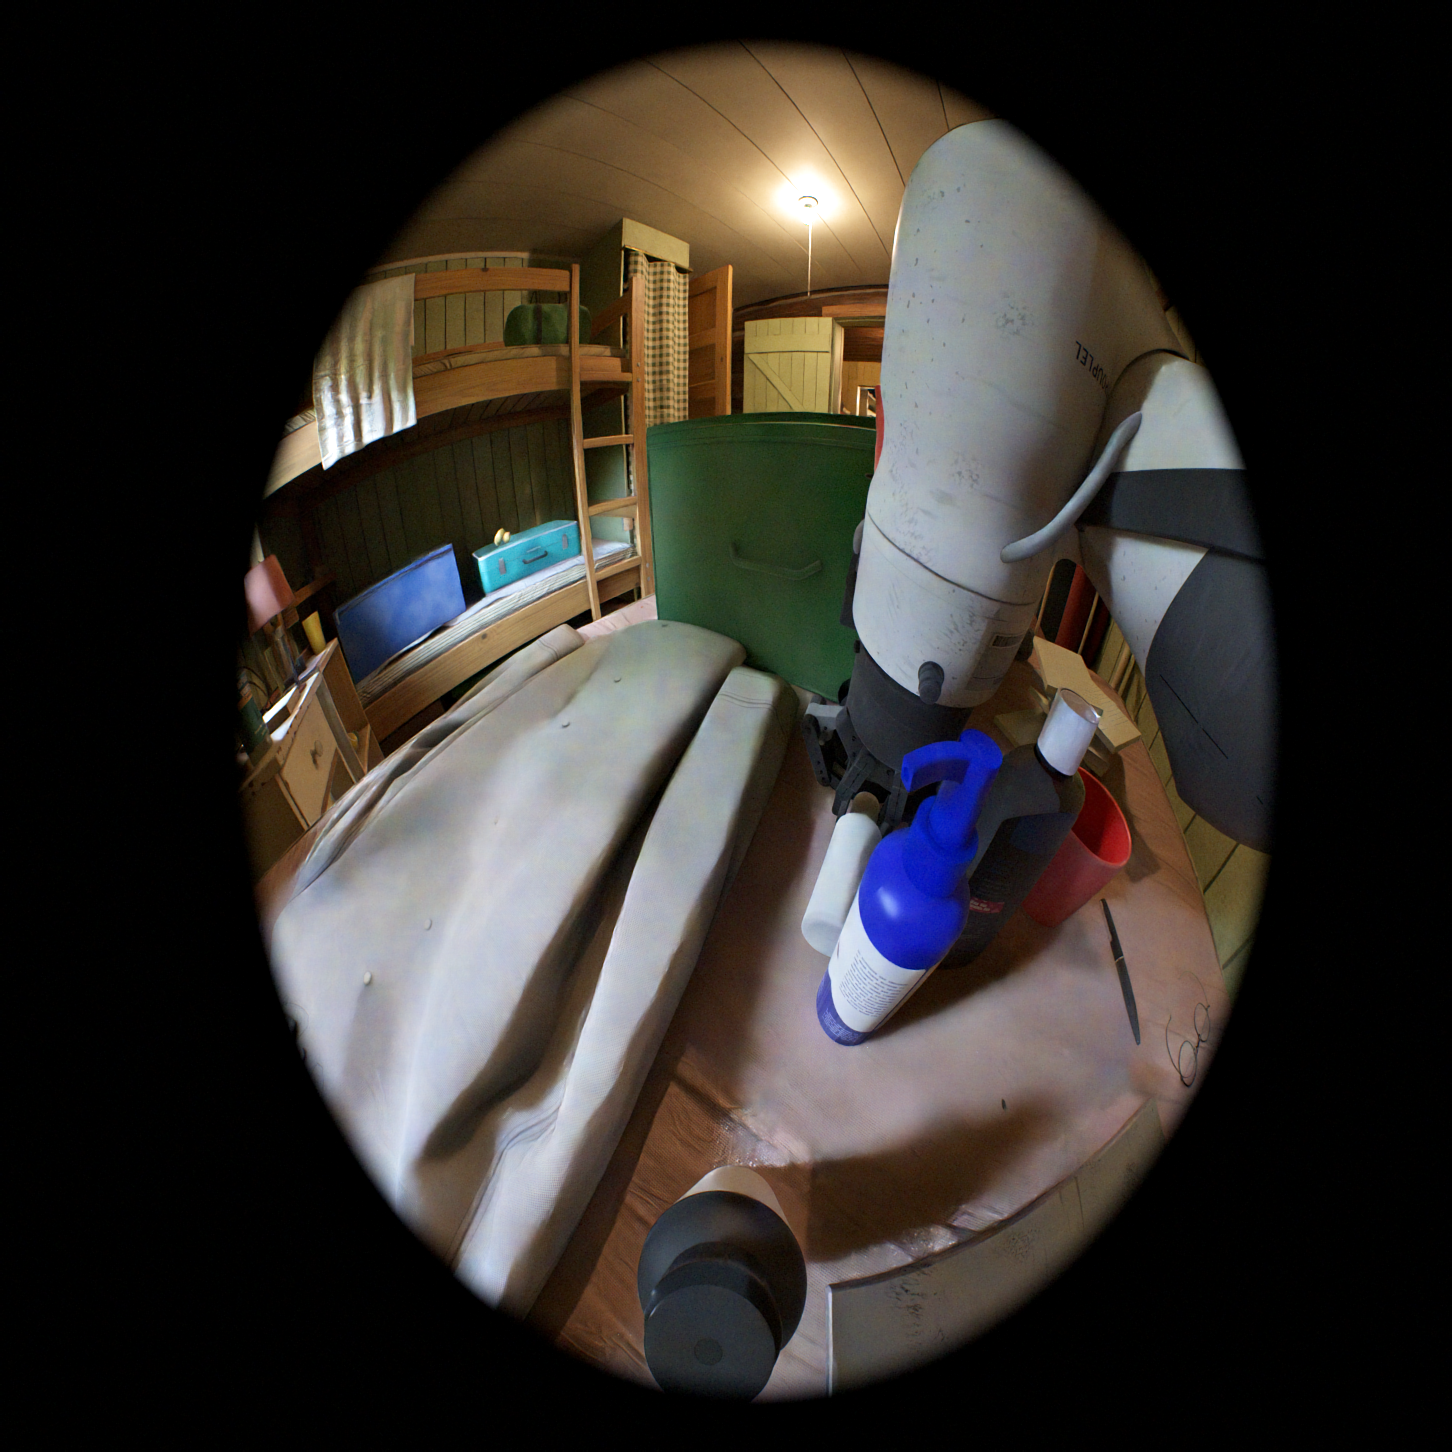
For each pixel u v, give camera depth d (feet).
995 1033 0.553
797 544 1.328
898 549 0.356
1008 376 0.173
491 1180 0.249
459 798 0.888
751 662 1.712
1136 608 0.186
